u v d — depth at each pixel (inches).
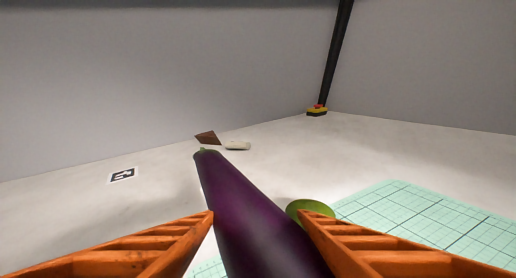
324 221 2.90
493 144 14.77
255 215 3.14
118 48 14.20
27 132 16.51
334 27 20.37
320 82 27.20
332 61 23.54
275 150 18.78
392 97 21.60
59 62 13.47
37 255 9.76
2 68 12.53
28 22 11.35
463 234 7.97
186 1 13.55
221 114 24.39
